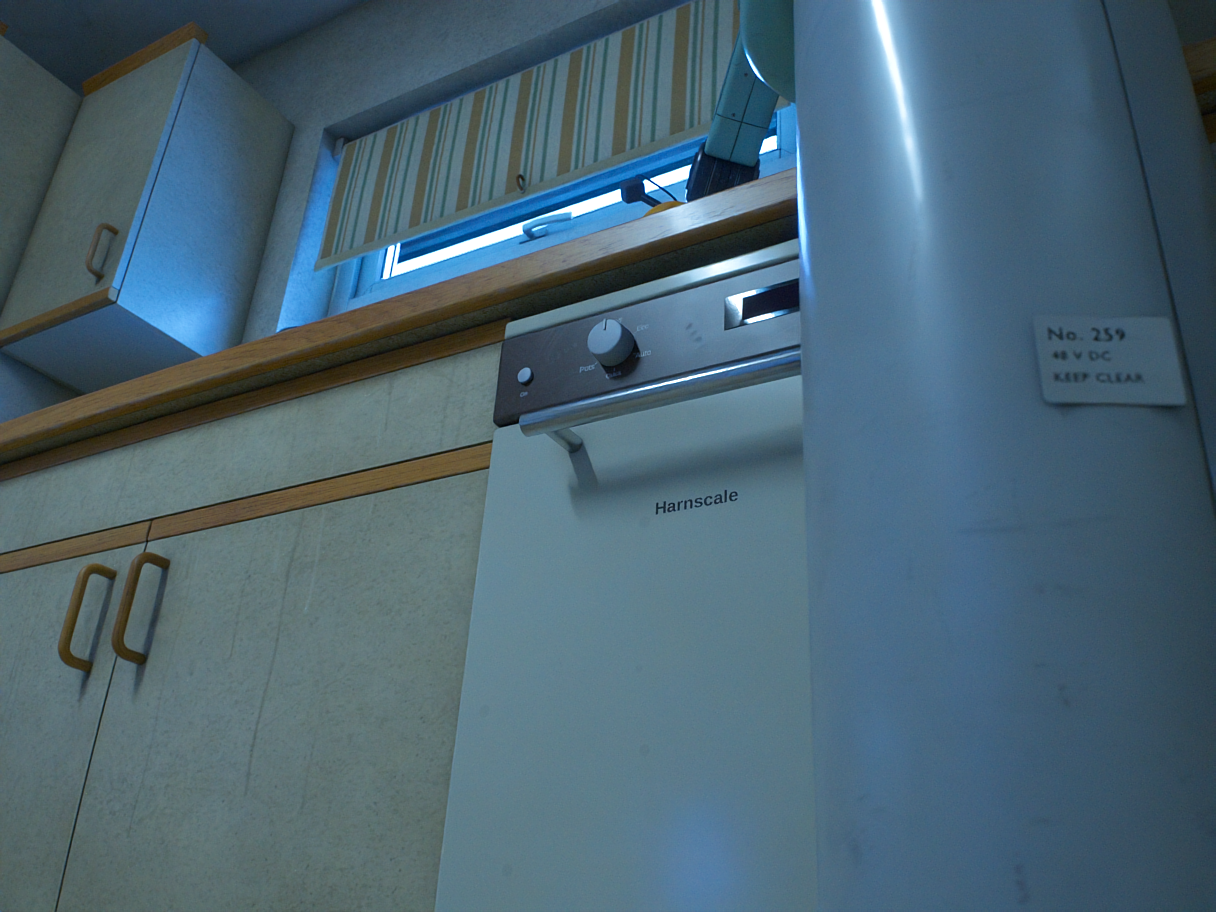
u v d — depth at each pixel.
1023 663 0.308
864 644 0.347
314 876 0.958
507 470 1.023
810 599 0.396
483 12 2.510
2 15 2.890
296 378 1.282
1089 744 0.292
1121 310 0.350
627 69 2.224
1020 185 0.378
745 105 1.207
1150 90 0.403
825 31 0.479
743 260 0.990
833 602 0.370
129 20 2.899
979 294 0.365
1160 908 0.270
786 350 0.846
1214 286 0.368
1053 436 0.334
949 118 0.403
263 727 1.067
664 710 0.833
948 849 0.299
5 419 2.342
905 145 0.410
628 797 0.817
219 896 1.003
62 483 1.444
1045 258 0.363
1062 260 0.361
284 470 1.222
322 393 1.247
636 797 0.814
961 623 0.322
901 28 0.436
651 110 2.130
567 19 2.332
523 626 0.935
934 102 0.410
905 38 0.432
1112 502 0.320
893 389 0.372
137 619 1.239
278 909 0.963
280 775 1.029
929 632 0.328
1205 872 0.273
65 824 1.154
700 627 0.847
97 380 2.447
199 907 1.010
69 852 1.136
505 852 0.850
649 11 2.287
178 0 2.834
